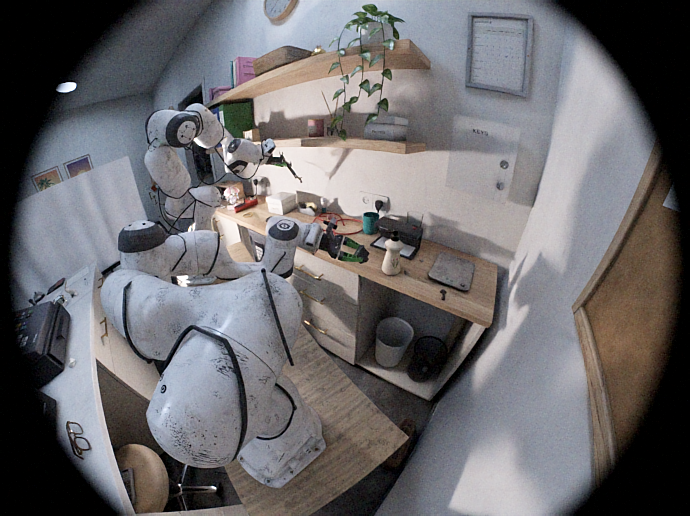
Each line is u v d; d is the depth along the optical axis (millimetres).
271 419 199
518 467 172
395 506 489
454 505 235
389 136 744
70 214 744
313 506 259
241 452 299
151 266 304
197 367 147
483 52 465
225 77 1237
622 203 149
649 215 94
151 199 3122
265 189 1622
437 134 771
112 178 958
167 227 3039
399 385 1190
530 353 344
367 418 431
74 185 717
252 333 195
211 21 958
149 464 421
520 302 541
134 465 392
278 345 215
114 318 186
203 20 984
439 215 958
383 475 816
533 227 606
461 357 801
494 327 741
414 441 970
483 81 534
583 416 122
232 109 1136
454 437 506
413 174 933
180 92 1749
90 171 788
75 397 277
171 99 1975
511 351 458
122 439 524
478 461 286
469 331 890
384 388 1285
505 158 598
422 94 706
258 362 185
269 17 736
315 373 534
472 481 250
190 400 124
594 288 179
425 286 764
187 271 431
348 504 684
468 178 726
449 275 785
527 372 318
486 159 646
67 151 1556
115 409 510
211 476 714
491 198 706
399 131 758
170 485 513
